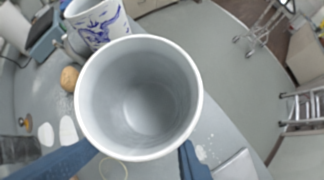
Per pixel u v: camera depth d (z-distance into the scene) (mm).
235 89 1164
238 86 1178
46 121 162
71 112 175
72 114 174
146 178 148
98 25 131
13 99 160
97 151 76
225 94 1141
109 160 154
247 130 1017
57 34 191
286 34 1741
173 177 150
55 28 175
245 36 1119
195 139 173
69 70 158
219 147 168
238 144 169
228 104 1106
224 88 1162
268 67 1304
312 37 631
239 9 1750
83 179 134
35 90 182
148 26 1408
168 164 158
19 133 130
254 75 1240
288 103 1131
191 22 1469
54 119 166
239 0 1922
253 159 158
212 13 1588
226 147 168
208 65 1244
